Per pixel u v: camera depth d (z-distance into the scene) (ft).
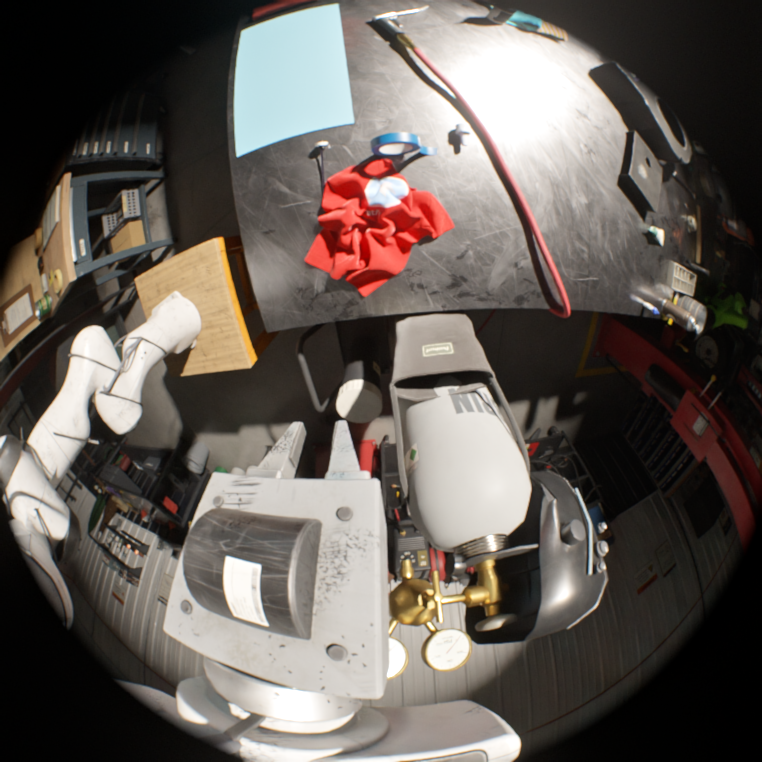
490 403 1.458
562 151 0.867
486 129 0.863
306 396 5.884
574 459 7.079
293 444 0.489
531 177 1.074
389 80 0.672
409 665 2.993
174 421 6.468
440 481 1.075
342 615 0.174
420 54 0.445
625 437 6.817
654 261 1.211
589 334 4.882
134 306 3.998
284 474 0.429
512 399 6.093
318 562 0.226
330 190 1.190
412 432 1.445
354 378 2.296
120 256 1.951
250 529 0.202
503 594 0.751
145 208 2.277
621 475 5.823
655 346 3.106
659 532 3.330
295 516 0.277
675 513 3.352
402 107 0.832
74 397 0.568
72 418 0.533
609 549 3.990
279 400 5.947
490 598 0.738
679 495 3.761
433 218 1.303
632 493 5.063
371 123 0.916
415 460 1.277
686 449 3.351
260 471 0.406
